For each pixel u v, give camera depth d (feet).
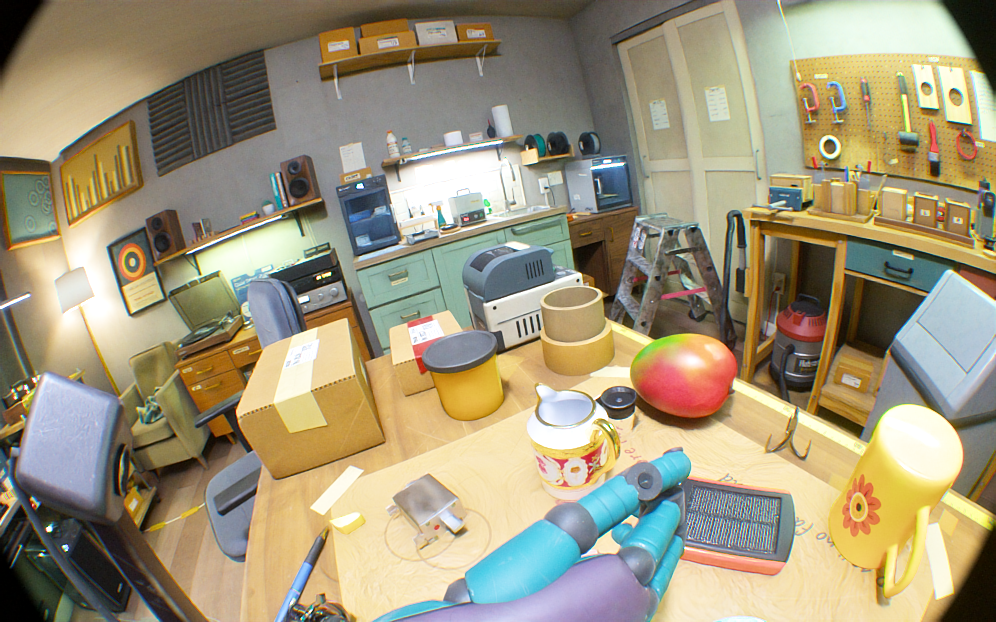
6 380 1.944
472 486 1.073
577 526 0.356
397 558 0.837
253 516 1.009
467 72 7.222
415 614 0.270
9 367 2.075
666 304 8.368
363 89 6.515
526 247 1.909
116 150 4.334
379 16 5.775
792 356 4.133
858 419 2.860
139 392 5.263
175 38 3.267
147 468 4.584
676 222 5.681
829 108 3.207
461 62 7.096
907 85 1.773
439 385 1.381
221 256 6.281
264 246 6.636
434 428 1.407
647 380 1.113
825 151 3.604
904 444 0.358
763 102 4.333
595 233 8.096
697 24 4.714
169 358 5.528
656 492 0.393
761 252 4.011
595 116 8.567
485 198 7.984
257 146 5.995
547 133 8.381
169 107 4.767
